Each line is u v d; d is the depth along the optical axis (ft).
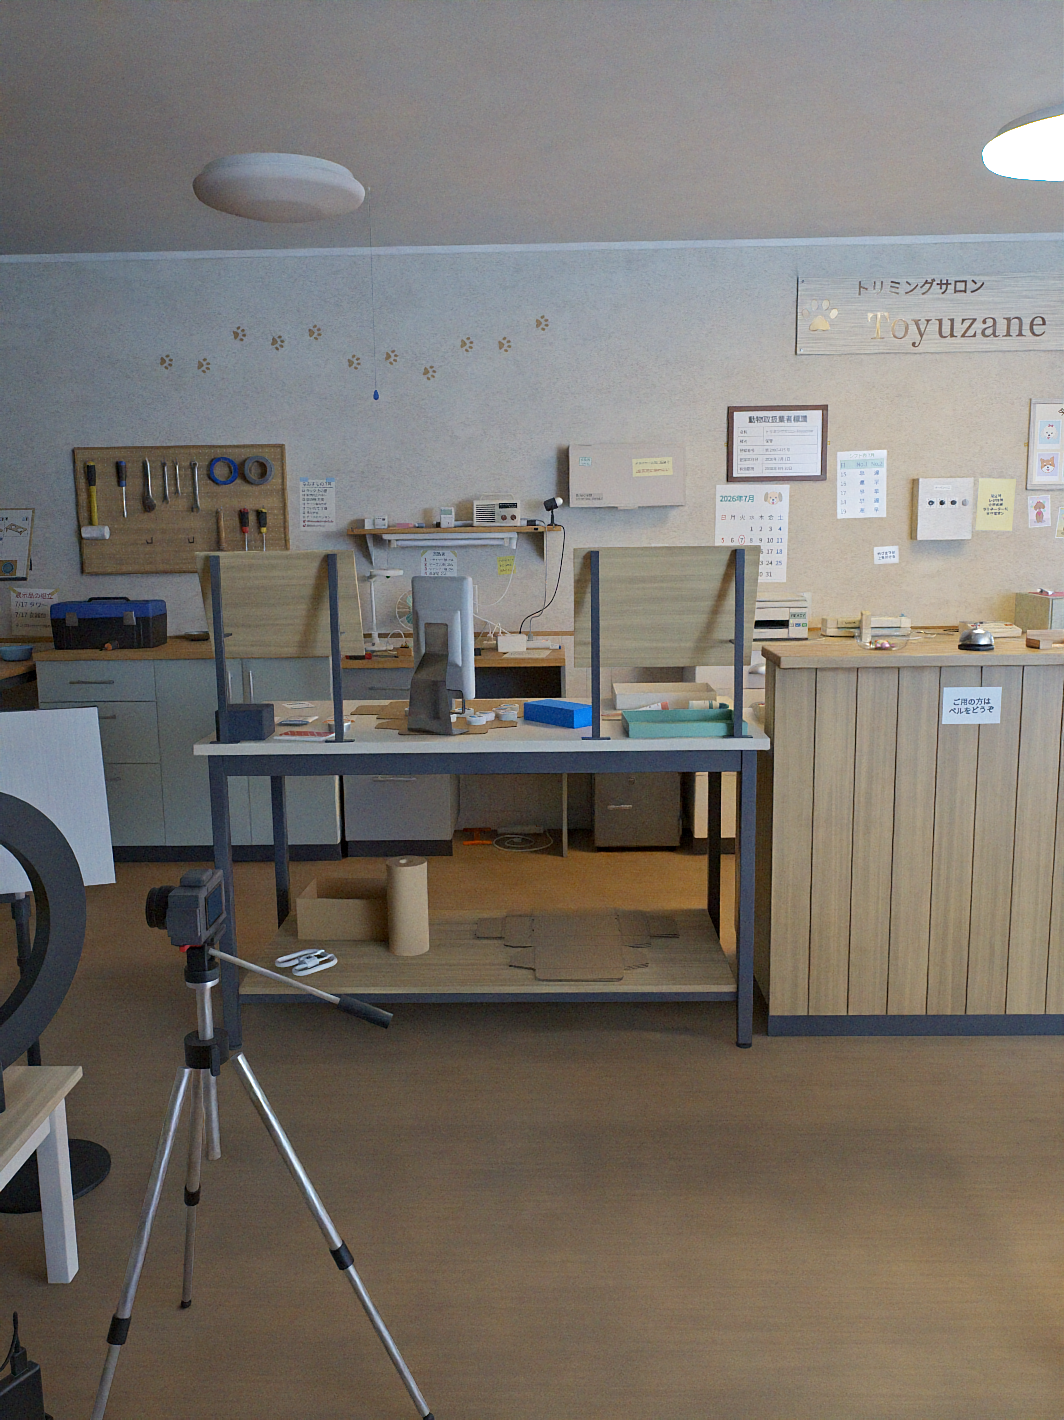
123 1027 10.040
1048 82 9.696
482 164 11.687
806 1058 9.272
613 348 15.262
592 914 11.106
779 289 15.097
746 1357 5.980
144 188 12.338
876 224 14.333
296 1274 6.697
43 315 15.365
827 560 15.632
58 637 14.692
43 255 15.207
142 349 15.405
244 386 15.450
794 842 9.381
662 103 10.049
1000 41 8.840
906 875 9.403
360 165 11.659
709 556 8.849
